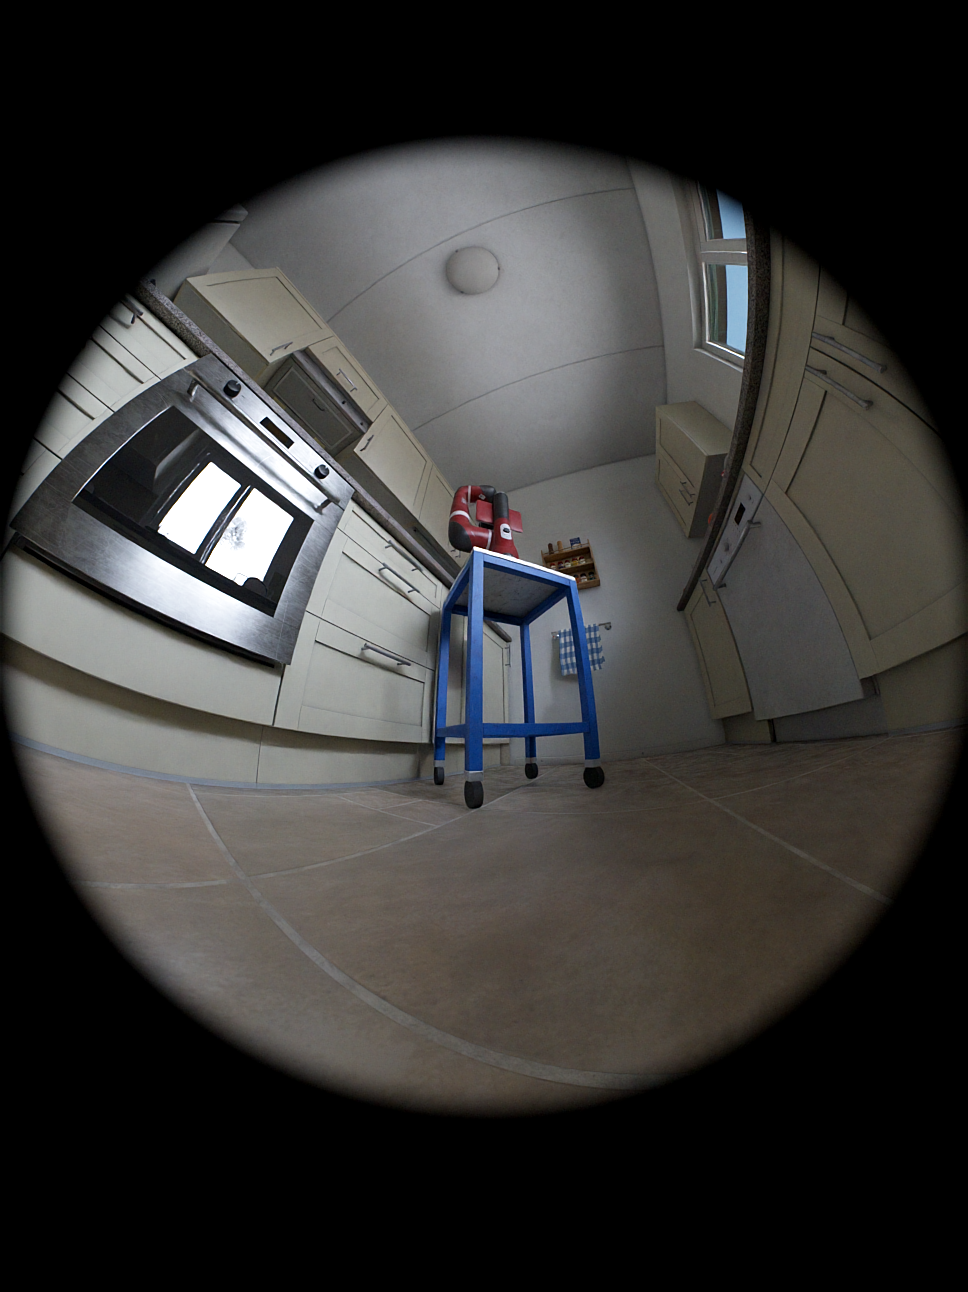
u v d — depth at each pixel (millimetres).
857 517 208
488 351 1365
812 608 403
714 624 1068
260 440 413
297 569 521
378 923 121
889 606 166
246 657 432
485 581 973
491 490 1369
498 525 1166
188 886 72
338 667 643
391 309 1005
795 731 538
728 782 404
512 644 1937
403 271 767
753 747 706
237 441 359
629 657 1541
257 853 167
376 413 1258
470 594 756
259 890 113
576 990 61
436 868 231
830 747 311
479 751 572
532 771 948
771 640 613
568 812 456
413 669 929
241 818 234
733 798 305
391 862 233
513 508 2525
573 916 135
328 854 219
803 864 81
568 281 841
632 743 1337
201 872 95
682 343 930
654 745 1276
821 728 411
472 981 74
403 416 1831
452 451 2200
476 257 698
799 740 511
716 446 991
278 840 214
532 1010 51
